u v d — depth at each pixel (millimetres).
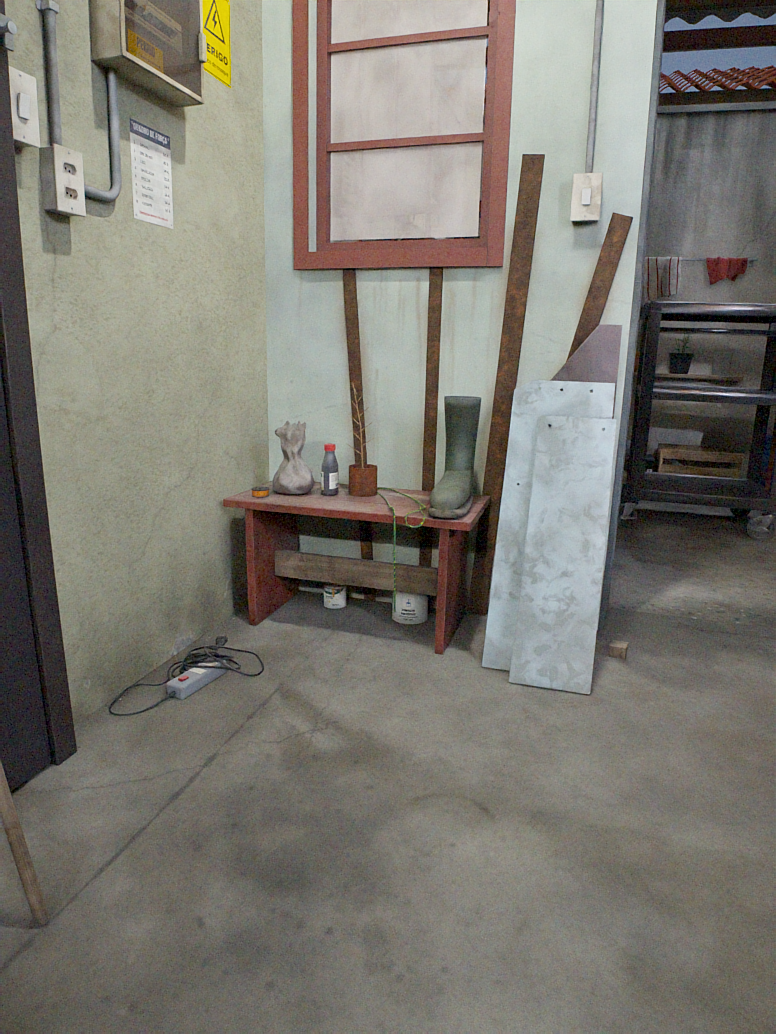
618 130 1678
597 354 1796
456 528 1709
